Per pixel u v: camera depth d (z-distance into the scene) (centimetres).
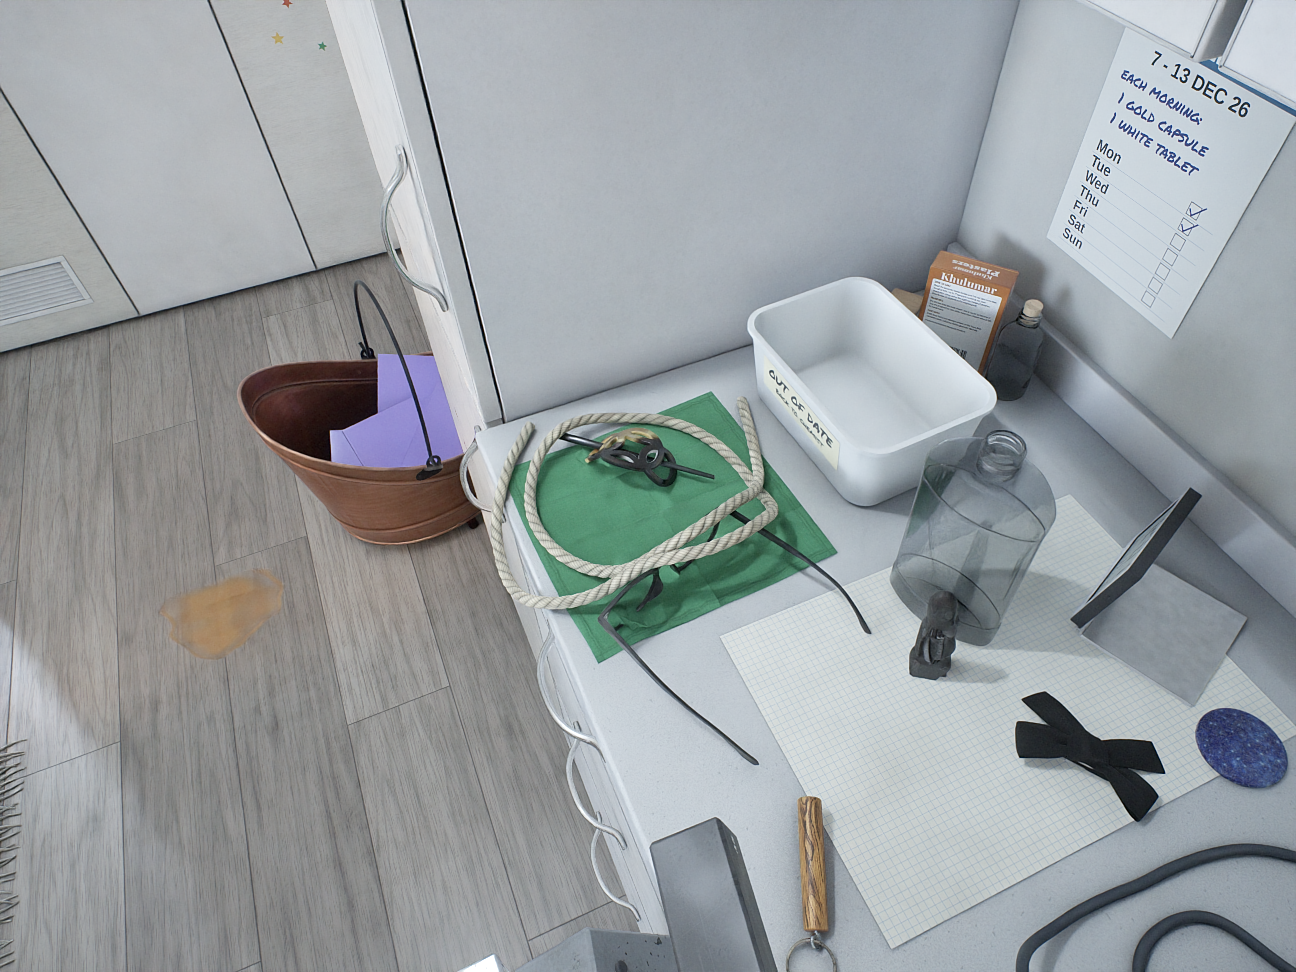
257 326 233.7
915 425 80.5
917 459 71.1
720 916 31.0
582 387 83.7
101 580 181.1
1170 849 55.8
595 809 131.4
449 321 80.8
